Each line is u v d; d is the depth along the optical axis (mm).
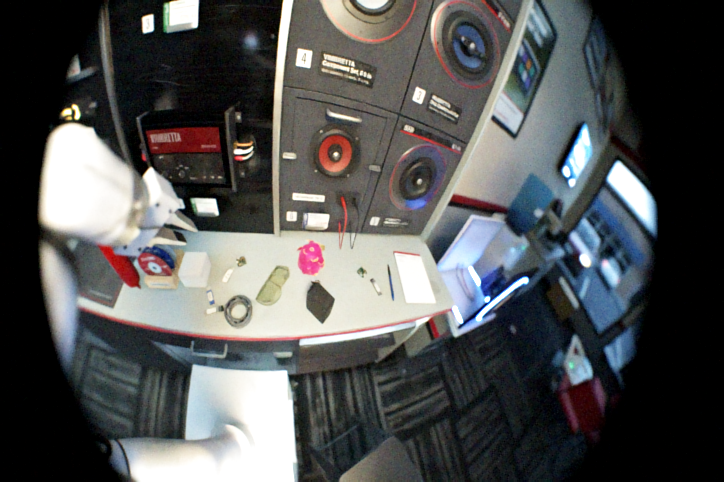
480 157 1018
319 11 297
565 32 440
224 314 420
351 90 427
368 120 487
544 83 696
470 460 801
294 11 286
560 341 1708
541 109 823
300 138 479
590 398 449
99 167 65
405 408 1074
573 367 932
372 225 755
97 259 320
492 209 1411
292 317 495
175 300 401
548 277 2590
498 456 787
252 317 459
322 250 616
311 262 572
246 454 261
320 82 400
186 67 281
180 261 457
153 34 196
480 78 434
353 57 376
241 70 335
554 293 2195
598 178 1528
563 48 514
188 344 464
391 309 593
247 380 426
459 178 651
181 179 396
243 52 312
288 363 996
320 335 500
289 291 545
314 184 581
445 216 1311
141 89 254
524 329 1759
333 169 565
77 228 50
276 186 540
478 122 541
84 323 297
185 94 317
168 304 384
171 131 316
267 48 322
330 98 430
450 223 1382
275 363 1019
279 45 318
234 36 283
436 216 773
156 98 288
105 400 389
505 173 1158
